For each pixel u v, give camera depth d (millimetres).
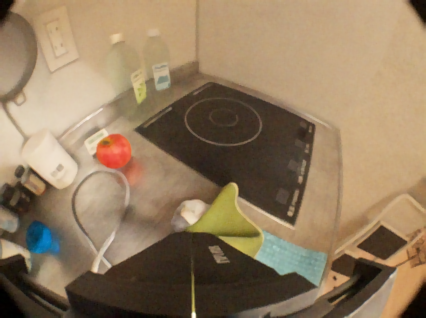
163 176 256
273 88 445
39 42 108
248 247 147
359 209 486
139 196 228
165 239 82
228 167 271
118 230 187
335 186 252
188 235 93
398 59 145
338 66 276
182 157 280
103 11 180
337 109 350
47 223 162
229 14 345
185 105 394
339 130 380
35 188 169
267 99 452
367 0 112
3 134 108
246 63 439
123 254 165
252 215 218
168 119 352
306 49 303
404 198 287
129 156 256
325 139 347
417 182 223
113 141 226
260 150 301
